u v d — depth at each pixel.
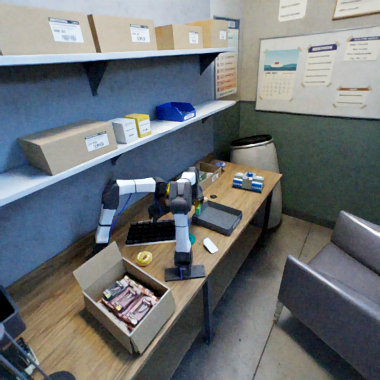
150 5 1.205
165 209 1.226
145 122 1.116
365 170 2.005
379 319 0.961
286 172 2.463
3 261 0.948
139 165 1.441
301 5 1.757
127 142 1.057
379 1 1.516
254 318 1.681
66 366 0.780
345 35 1.681
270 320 1.661
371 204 2.102
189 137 1.806
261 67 2.120
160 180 1.123
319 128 2.071
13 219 0.936
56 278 1.102
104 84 1.108
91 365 0.776
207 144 2.061
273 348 1.505
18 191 0.725
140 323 0.770
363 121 1.854
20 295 1.035
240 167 2.020
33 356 0.756
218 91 1.989
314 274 1.166
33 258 1.044
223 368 1.429
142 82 1.292
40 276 1.086
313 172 2.287
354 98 1.814
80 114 1.050
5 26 0.613
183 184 0.948
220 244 1.227
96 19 0.800
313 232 2.416
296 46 1.885
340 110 1.905
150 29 0.983
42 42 0.686
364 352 1.070
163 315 0.856
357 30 1.634
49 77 0.911
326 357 1.446
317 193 2.362
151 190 1.104
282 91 2.106
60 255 1.143
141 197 1.532
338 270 1.428
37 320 0.927
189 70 1.597
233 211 1.426
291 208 2.629
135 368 0.759
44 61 0.690
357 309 1.020
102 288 0.980
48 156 0.779
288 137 2.277
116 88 1.167
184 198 0.910
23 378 0.542
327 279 1.133
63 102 0.977
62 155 0.818
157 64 1.347
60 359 0.800
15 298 1.020
